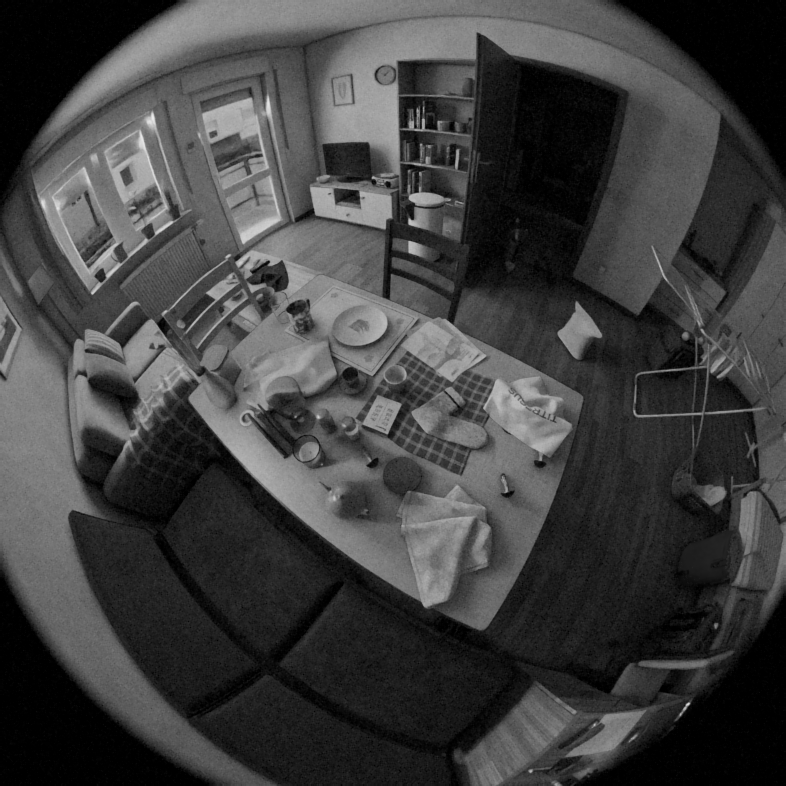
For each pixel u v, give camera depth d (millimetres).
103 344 1105
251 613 666
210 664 370
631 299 1940
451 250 1012
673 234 1217
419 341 897
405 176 2235
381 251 2512
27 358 446
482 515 592
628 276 1816
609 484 1275
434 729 403
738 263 968
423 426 725
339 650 619
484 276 2276
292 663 571
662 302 1959
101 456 747
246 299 1188
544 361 1766
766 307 719
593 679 550
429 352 872
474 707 457
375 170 2519
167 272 1856
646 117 652
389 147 2199
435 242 1040
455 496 629
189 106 1002
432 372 833
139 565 519
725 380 1622
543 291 2186
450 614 479
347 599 734
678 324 1939
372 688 533
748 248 729
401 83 1365
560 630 861
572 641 804
